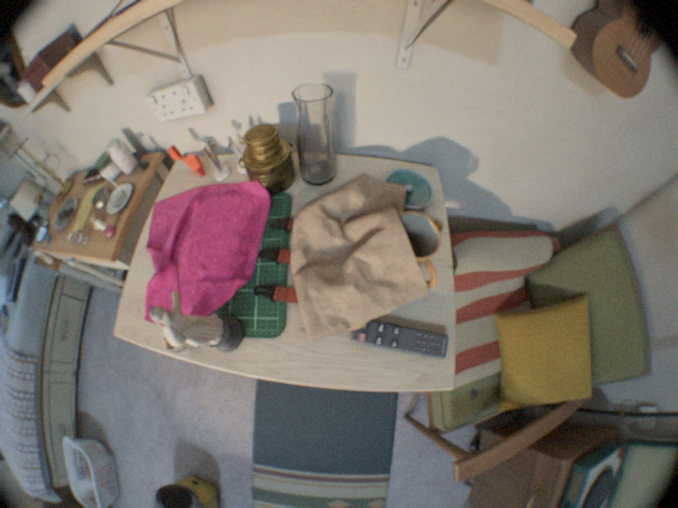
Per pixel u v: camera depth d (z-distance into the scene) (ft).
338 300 1.143
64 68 0.300
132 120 1.294
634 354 0.871
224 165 1.609
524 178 1.611
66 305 2.793
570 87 0.677
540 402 1.532
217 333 1.015
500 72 0.842
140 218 1.631
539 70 0.702
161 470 2.491
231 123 1.506
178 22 0.653
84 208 1.454
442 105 1.209
